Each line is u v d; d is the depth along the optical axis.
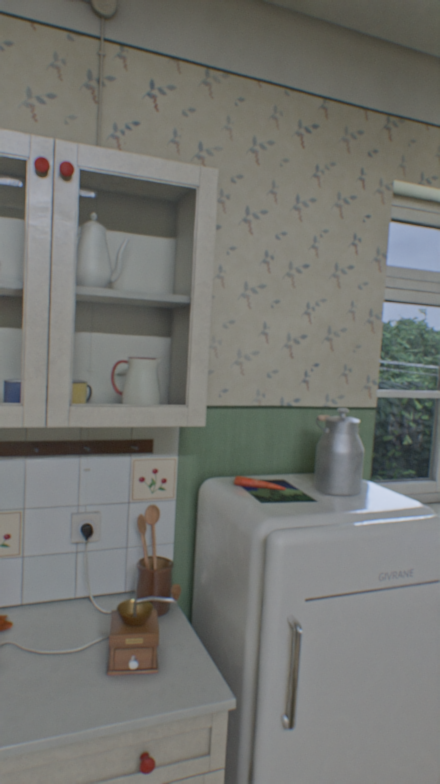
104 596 1.640
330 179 1.803
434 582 1.362
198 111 1.617
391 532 1.300
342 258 1.850
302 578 1.216
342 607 1.265
